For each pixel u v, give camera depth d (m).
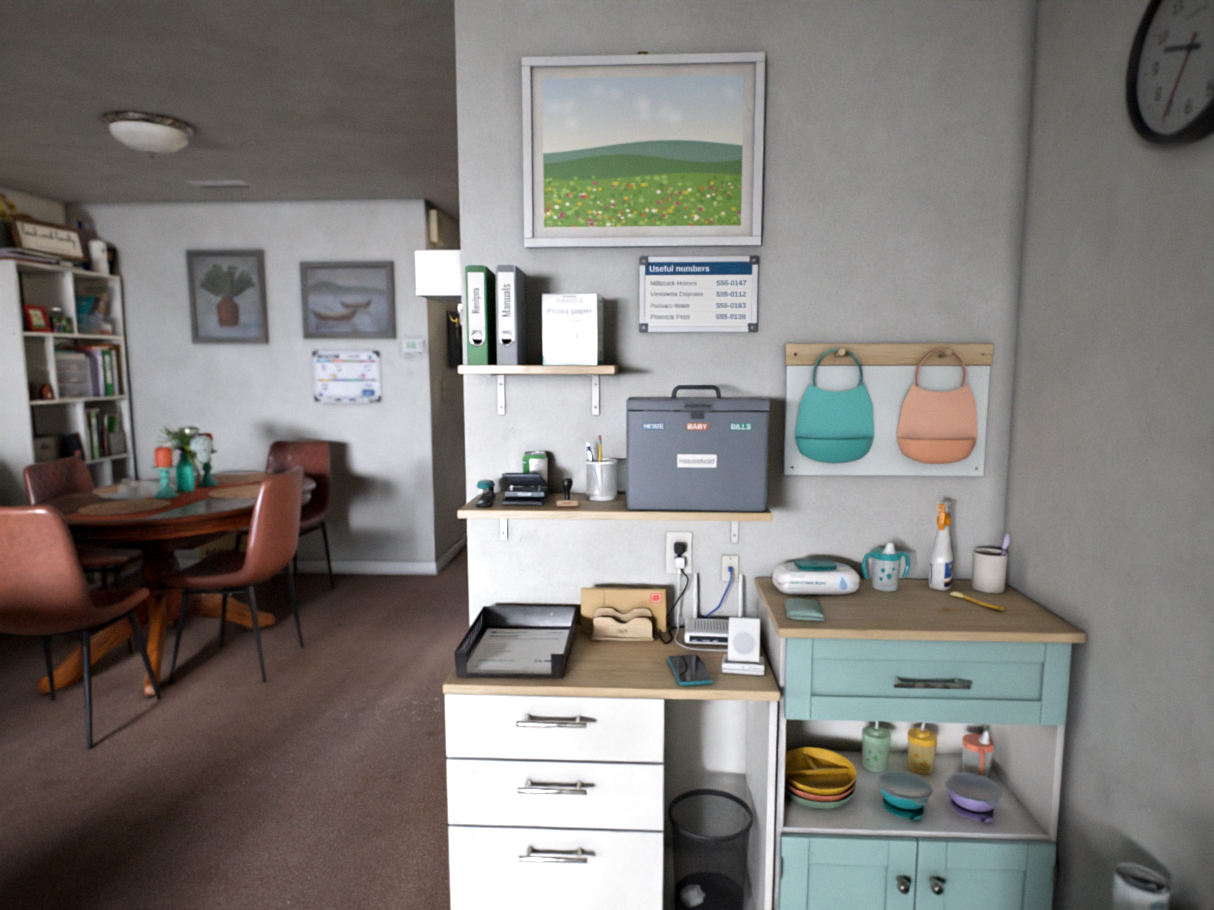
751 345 1.952
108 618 2.853
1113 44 1.516
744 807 1.881
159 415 4.988
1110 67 1.525
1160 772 1.363
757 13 1.854
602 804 1.677
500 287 1.761
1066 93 1.688
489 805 1.691
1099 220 1.560
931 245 1.900
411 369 4.867
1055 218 1.731
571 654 1.841
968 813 1.757
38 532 2.608
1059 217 1.714
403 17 2.235
